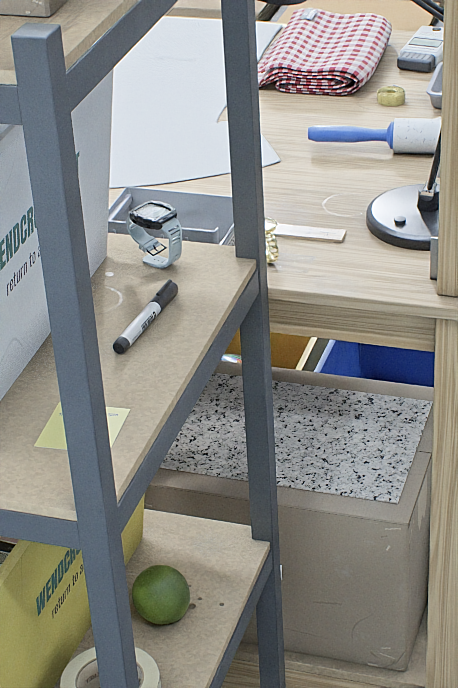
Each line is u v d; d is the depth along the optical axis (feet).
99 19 3.986
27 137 3.787
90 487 4.377
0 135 4.569
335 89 7.888
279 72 7.922
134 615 6.120
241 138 5.448
